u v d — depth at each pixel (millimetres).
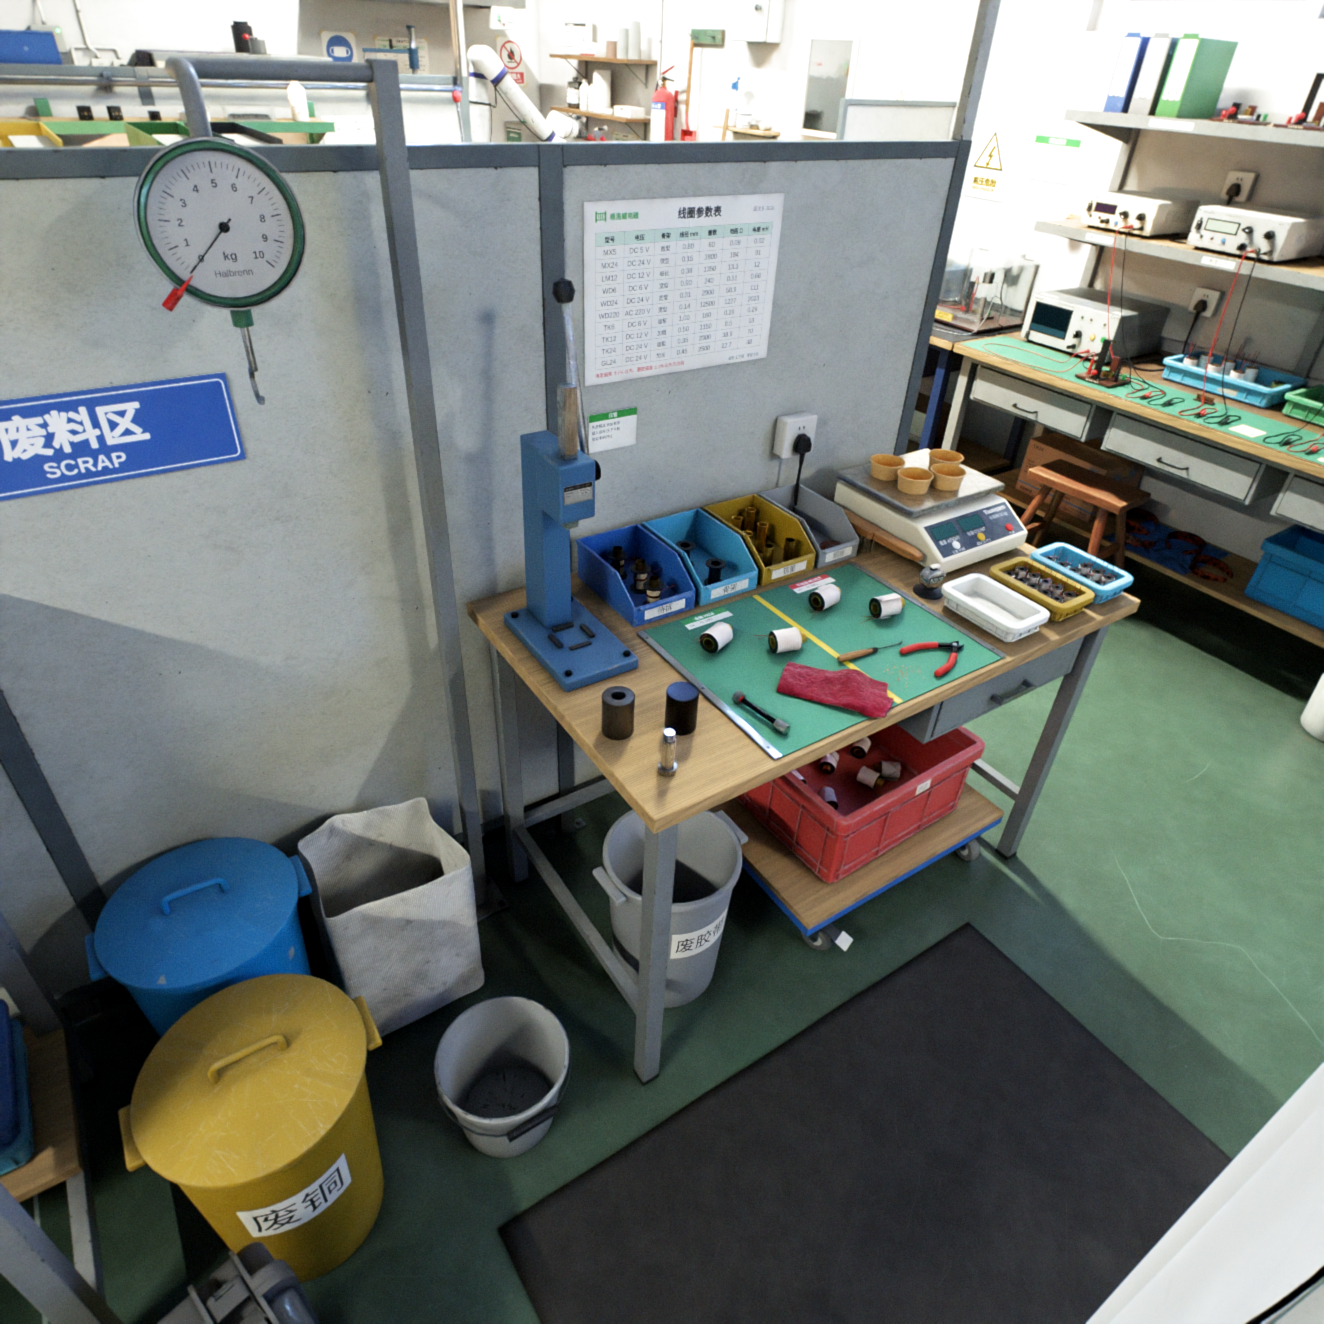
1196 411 2654
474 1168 1511
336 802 1710
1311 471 2352
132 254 1088
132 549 1264
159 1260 1376
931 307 1932
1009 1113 1627
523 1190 1485
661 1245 1422
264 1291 1064
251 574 1382
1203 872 2148
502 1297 1357
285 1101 1161
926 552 1752
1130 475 3343
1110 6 3125
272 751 1570
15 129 1256
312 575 1441
